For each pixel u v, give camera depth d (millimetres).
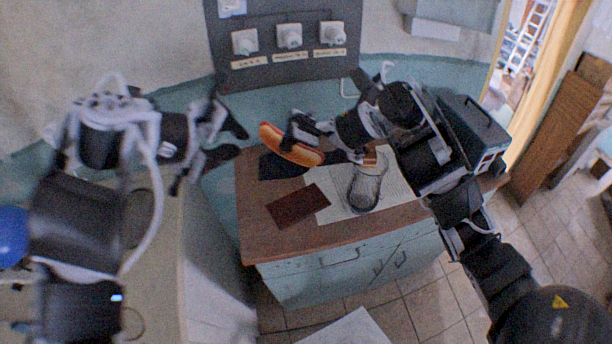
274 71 553
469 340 866
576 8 537
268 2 422
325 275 707
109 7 295
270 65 538
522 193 1444
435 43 591
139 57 418
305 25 483
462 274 1184
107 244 121
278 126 694
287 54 528
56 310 71
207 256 672
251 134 689
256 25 455
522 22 2989
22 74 266
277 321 1077
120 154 164
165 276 422
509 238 1298
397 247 703
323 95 655
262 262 484
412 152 294
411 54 610
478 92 782
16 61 239
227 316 651
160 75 474
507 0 472
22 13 189
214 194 829
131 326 318
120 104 146
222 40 458
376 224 525
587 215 1262
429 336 945
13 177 421
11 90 269
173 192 273
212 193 823
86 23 289
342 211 552
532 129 1172
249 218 540
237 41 438
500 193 1603
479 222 268
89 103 125
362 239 520
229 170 766
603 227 1118
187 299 430
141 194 561
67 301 80
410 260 907
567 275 940
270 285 666
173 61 463
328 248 507
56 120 400
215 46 463
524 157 1389
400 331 998
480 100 819
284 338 1007
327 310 1123
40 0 196
